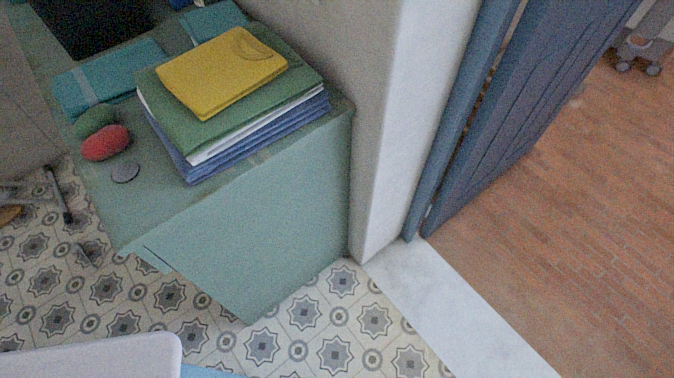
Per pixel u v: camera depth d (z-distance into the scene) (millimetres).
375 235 1273
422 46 602
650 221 1563
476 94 789
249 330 1341
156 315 1375
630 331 1315
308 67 673
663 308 1358
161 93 639
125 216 608
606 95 2000
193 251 740
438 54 658
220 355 1294
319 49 740
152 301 1404
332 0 607
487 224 1568
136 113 741
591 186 1668
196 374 789
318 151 793
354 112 755
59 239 1557
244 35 689
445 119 885
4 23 1311
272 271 1108
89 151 638
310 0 663
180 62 651
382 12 523
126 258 1505
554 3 624
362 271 1461
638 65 2138
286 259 1116
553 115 1516
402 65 602
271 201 809
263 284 1135
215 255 811
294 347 1306
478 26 663
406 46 570
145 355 613
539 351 1284
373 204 1015
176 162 626
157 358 610
